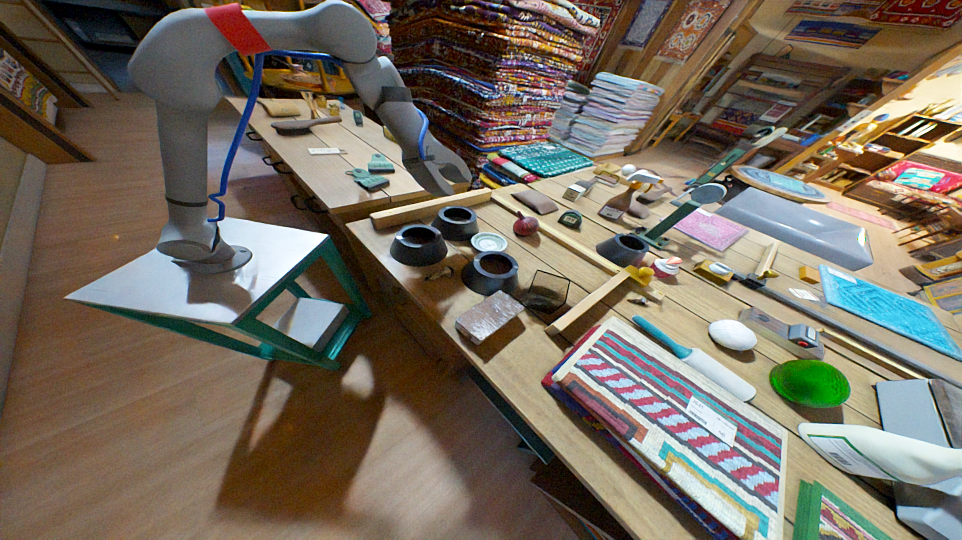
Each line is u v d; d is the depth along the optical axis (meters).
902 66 3.908
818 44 4.297
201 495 0.725
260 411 0.890
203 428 0.833
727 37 2.866
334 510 0.745
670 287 0.656
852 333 0.635
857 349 0.603
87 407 0.825
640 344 0.423
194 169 0.375
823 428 0.398
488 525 0.774
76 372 0.888
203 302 0.477
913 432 0.408
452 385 1.060
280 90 1.430
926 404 0.429
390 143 0.987
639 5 3.137
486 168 1.406
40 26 2.247
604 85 3.045
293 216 1.699
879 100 3.104
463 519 0.774
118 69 3.322
